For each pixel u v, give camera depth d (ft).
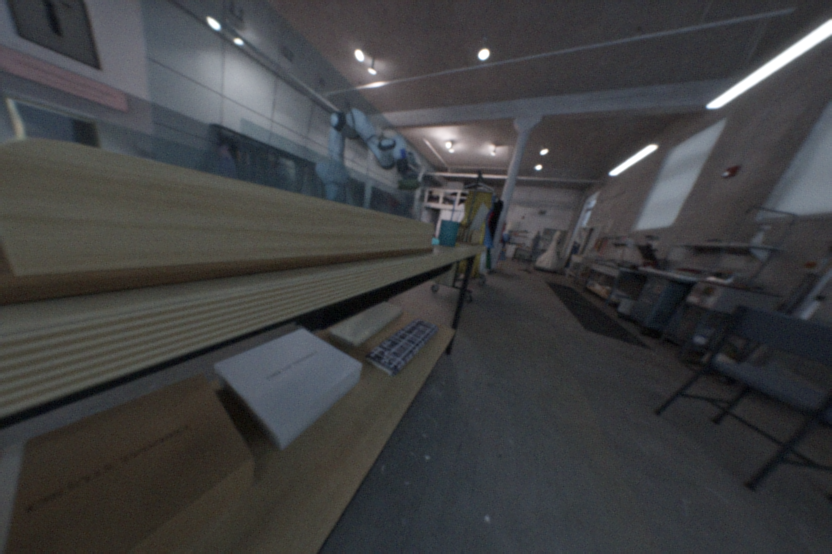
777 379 3.453
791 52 5.376
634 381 5.281
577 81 12.326
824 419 2.704
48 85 9.451
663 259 11.436
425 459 2.701
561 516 2.358
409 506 2.225
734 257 7.929
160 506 1.248
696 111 11.692
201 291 0.367
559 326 8.193
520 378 4.641
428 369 3.315
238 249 0.449
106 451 1.453
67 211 0.269
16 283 0.252
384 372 3.087
